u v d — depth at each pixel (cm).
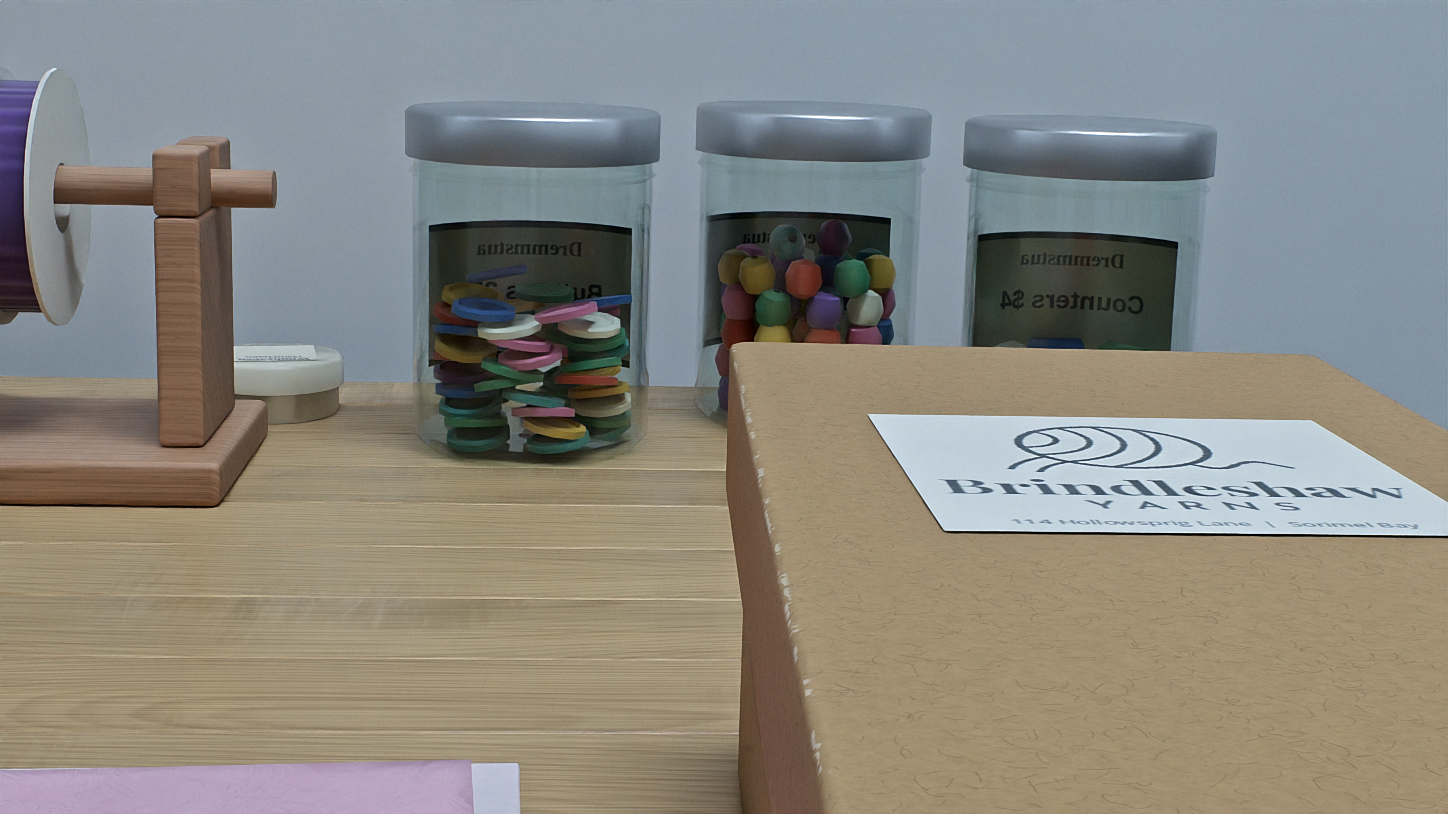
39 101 62.7
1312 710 20.9
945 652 22.4
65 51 86.4
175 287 63.4
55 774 39.1
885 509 28.4
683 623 52.9
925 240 90.3
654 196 89.1
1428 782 19.0
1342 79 90.1
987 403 36.0
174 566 56.6
